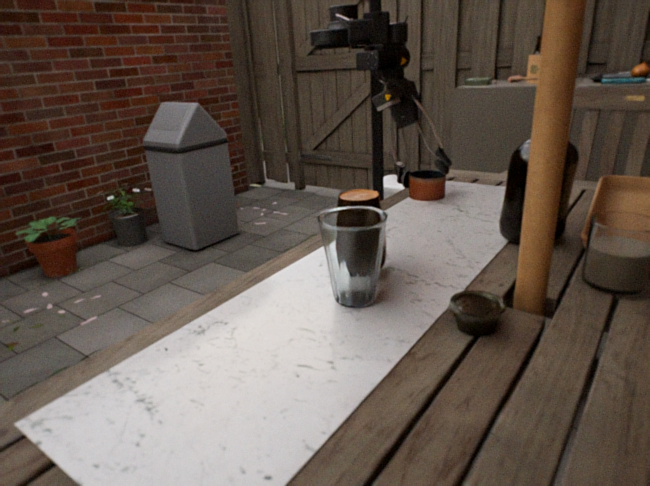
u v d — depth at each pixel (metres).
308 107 3.657
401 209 0.997
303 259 0.787
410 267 0.731
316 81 3.532
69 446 0.429
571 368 0.486
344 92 3.420
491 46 2.715
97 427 0.449
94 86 2.888
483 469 0.378
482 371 0.491
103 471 0.399
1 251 2.641
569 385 0.462
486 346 0.531
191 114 2.622
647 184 0.974
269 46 3.659
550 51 0.489
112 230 3.154
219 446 0.417
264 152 4.100
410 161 3.273
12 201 2.640
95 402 0.483
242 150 3.968
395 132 3.286
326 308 0.630
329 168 3.738
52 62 2.675
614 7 2.348
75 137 2.852
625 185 0.995
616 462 0.376
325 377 0.496
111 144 3.041
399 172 1.079
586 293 0.625
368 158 3.468
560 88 0.496
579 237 0.800
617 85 2.036
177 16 3.255
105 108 2.967
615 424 0.412
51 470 0.406
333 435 0.422
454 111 2.497
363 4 3.113
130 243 3.010
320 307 0.634
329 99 3.517
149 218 3.366
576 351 0.511
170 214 2.859
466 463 0.386
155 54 3.174
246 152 4.009
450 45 2.849
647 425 0.409
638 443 0.392
